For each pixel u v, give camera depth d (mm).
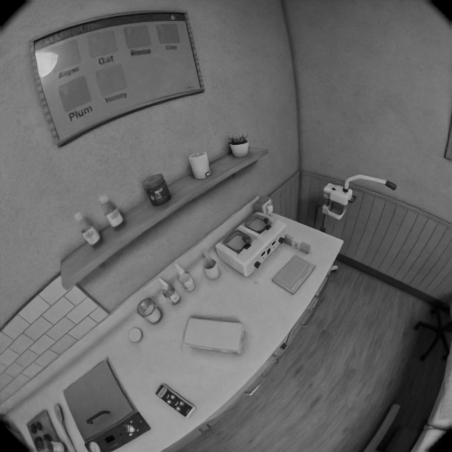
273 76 907
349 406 726
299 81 1055
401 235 1090
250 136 964
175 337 671
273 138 1120
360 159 1093
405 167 854
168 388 489
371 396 714
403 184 921
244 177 1050
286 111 1122
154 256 792
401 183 931
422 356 714
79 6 167
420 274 1047
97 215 551
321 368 1036
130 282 736
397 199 1009
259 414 865
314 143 1297
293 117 1210
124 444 283
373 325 1150
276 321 663
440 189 697
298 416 791
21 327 354
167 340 662
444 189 670
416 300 1127
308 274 784
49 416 270
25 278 378
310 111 1156
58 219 447
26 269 379
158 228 762
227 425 824
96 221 555
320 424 692
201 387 501
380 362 890
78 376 500
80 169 458
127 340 667
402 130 746
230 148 894
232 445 687
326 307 1420
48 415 270
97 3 201
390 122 782
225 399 458
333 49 733
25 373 331
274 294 758
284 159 1305
